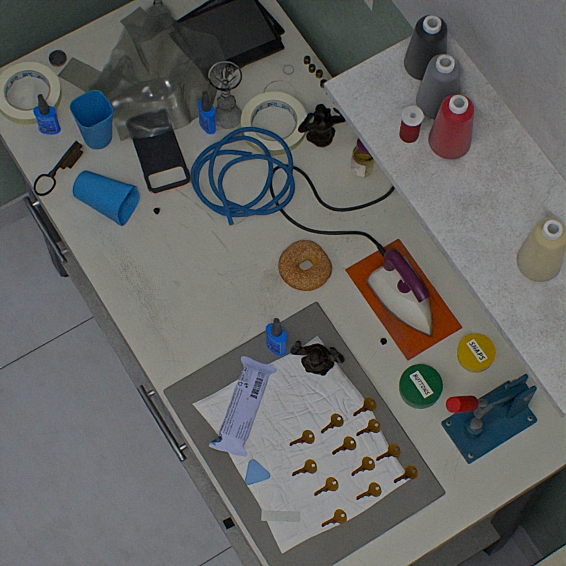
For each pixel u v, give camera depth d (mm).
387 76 1924
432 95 1840
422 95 1860
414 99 1910
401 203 2337
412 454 2148
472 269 1807
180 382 2193
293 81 2431
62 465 2972
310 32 2483
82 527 2918
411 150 1877
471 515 2123
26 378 3050
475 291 1795
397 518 2108
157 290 2269
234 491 2122
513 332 1772
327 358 2158
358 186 2349
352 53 2345
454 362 2223
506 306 1786
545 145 1862
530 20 1724
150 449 2988
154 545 2904
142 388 2311
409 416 2186
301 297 2266
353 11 2244
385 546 2102
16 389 3040
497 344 2236
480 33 1868
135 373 2856
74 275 2943
